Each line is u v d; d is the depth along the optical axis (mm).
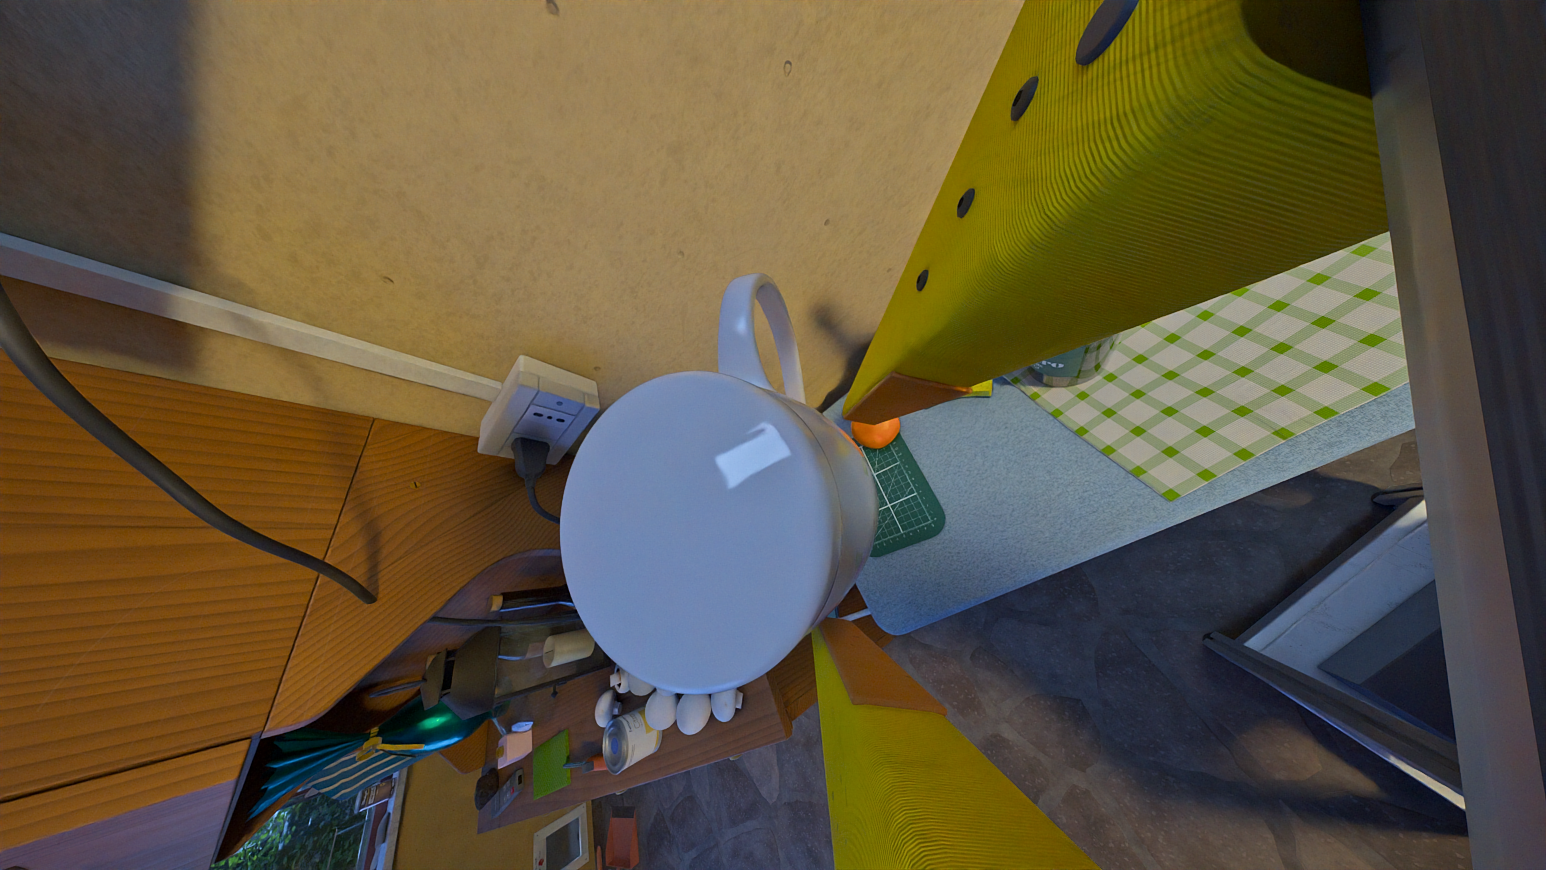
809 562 53
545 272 295
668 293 352
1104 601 887
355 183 216
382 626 258
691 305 373
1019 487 378
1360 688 543
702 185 286
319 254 236
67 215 188
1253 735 711
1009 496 382
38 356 132
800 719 1319
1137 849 770
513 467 410
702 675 57
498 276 285
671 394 66
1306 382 275
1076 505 345
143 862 281
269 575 235
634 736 542
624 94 229
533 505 339
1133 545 878
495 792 886
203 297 227
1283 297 292
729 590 56
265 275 234
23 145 168
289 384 291
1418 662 507
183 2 155
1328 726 663
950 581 399
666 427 64
